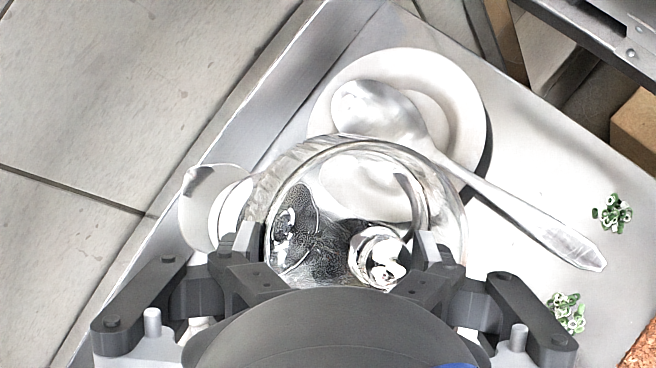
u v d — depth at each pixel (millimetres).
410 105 548
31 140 404
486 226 557
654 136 972
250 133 558
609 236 538
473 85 541
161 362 181
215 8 460
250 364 131
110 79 426
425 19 703
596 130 1225
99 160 469
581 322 542
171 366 182
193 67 485
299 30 517
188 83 492
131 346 182
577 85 1281
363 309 147
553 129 547
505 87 555
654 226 531
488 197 529
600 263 535
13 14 331
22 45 350
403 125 562
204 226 540
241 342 142
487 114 558
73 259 515
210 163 541
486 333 249
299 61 543
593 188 541
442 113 561
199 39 469
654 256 531
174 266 218
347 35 569
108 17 389
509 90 555
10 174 407
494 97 557
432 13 702
